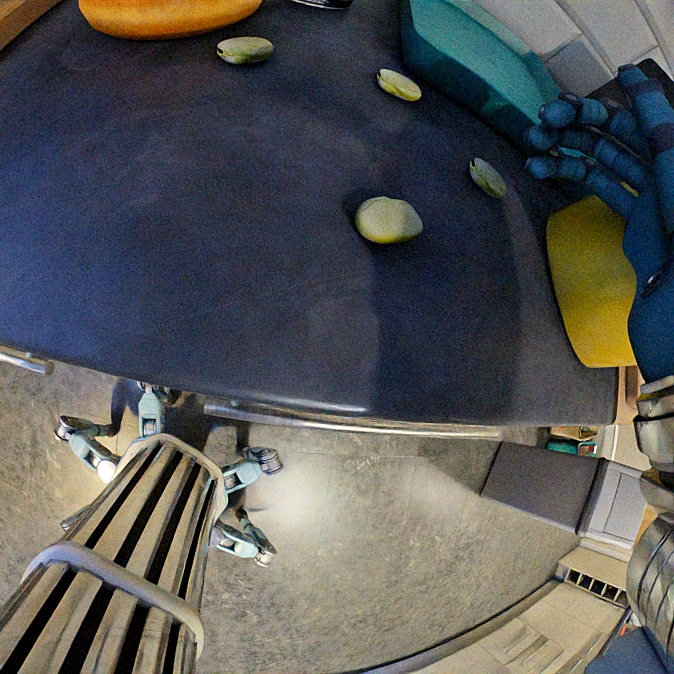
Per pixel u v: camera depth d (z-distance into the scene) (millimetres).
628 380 209
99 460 530
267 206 84
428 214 108
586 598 1225
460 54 153
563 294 137
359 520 1039
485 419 111
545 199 160
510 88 180
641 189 66
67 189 58
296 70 92
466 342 109
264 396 79
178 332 72
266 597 860
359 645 971
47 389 654
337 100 98
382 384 93
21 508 533
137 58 64
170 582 242
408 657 1070
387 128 107
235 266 79
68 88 53
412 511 1134
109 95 61
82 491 664
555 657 763
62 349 57
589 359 144
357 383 90
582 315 129
